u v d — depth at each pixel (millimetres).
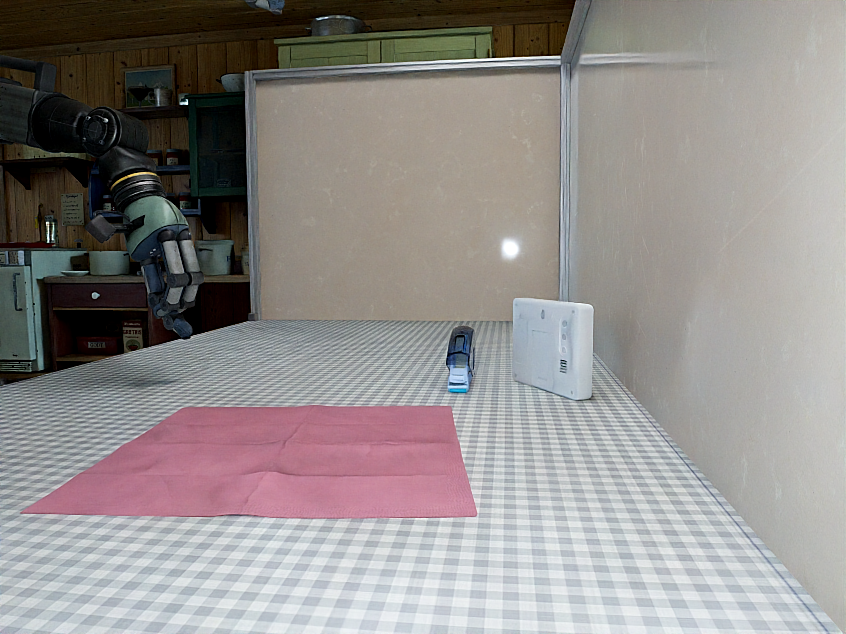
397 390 704
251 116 1435
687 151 467
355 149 1431
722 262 391
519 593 278
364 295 1462
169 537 335
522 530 343
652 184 582
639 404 628
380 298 1458
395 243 1441
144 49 3498
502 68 1366
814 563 266
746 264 351
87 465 451
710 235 415
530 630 249
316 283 1474
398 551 319
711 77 409
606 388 705
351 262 1458
